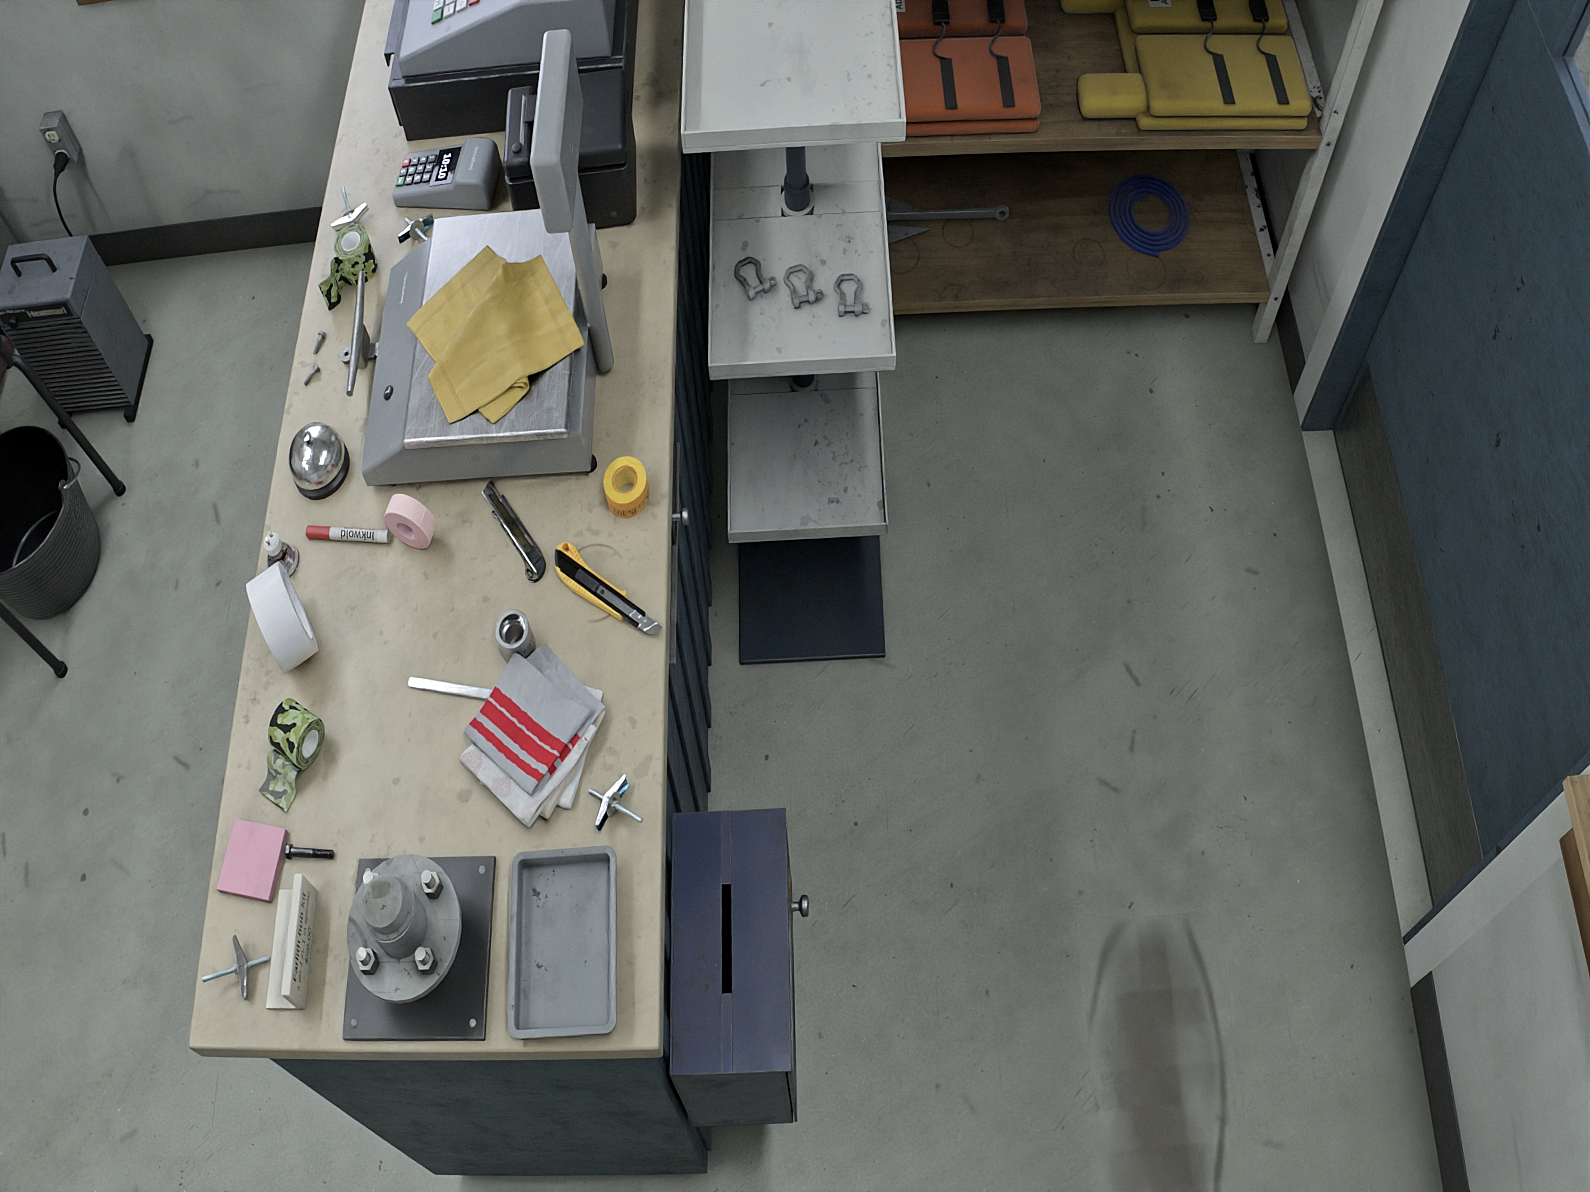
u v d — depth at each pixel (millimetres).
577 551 1635
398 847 1492
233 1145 2267
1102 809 2489
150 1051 2340
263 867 1474
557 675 1568
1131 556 2715
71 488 2631
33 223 3038
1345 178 2514
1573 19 1789
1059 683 2602
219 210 3061
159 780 2573
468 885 1463
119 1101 2300
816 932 2411
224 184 2998
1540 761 1969
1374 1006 2306
